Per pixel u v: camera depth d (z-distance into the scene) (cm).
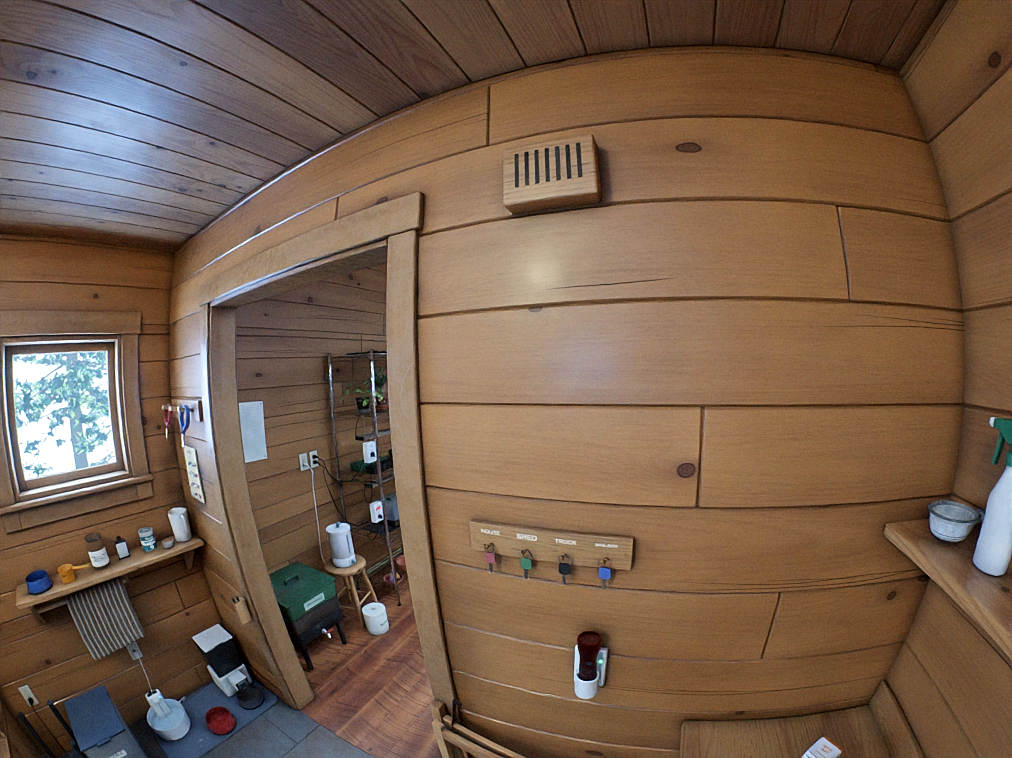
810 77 45.6
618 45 56.2
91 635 60.7
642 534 65.6
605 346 65.4
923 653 37.4
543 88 64.5
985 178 25.3
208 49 34.7
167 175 69.8
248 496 128.1
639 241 61.8
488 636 78.8
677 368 61.6
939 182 38.4
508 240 69.7
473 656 81.1
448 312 75.2
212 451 115.2
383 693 152.9
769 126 51.0
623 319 64.0
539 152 61.1
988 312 32.8
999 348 30.7
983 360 35.3
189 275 120.7
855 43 35.5
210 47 34.5
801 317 53.6
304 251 86.6
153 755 54.1
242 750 86.5
